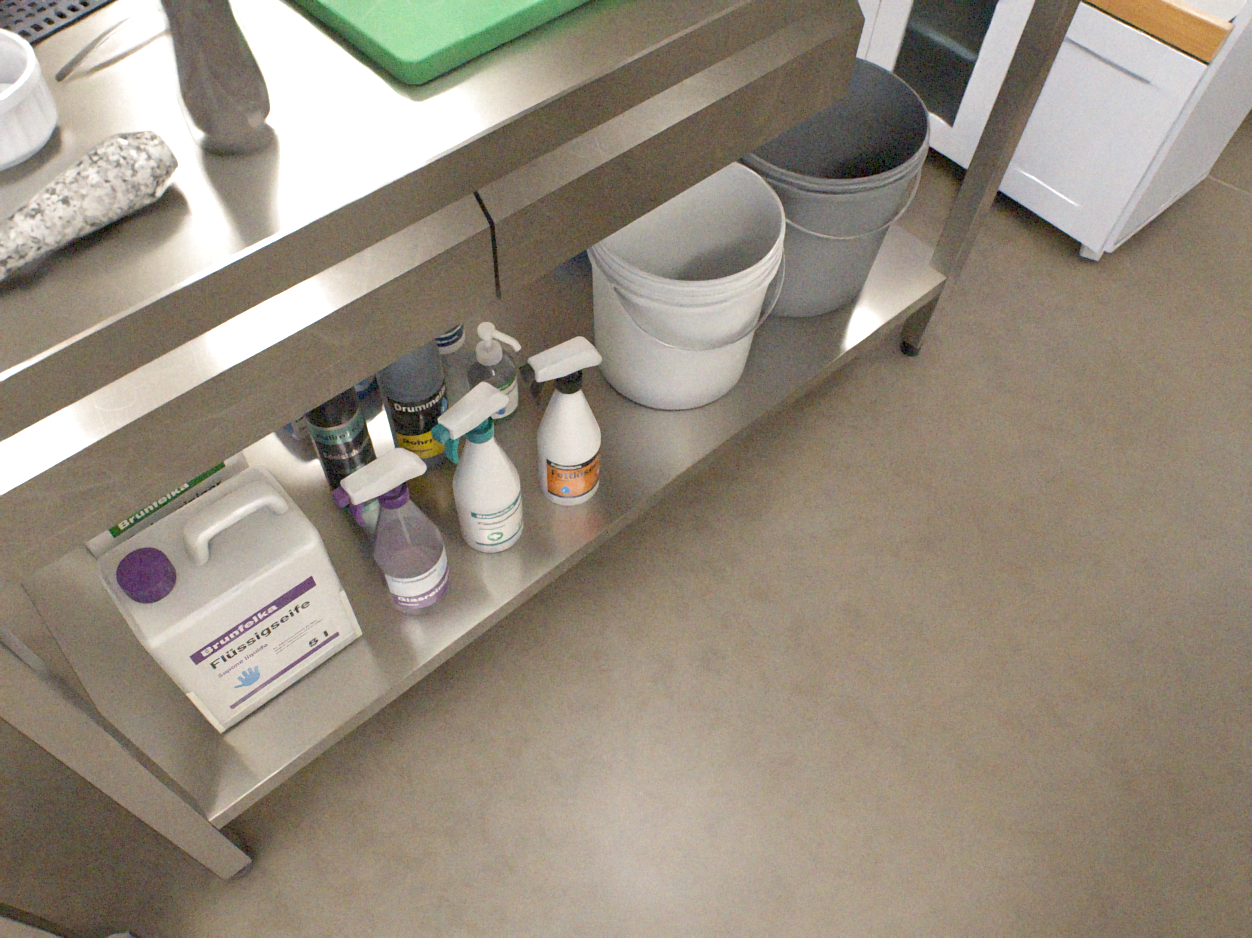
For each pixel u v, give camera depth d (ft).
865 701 4.424
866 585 4.756
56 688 2.414
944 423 5.326
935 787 4.212
